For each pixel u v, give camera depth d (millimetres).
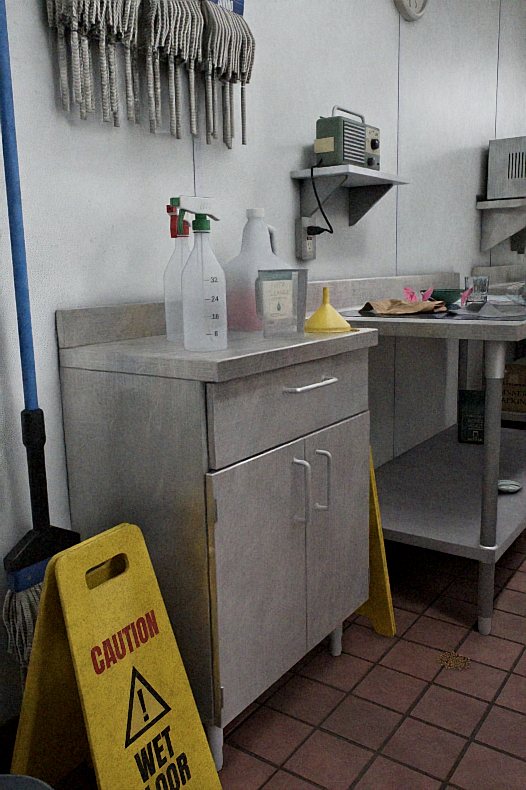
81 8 1291
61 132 1395
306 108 2123
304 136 2127
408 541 2007
